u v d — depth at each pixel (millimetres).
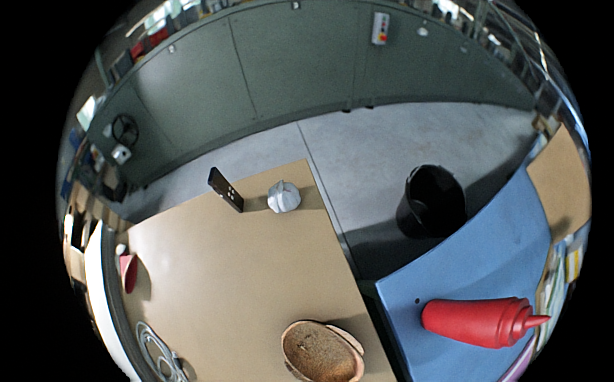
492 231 234
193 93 645
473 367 90
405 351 154
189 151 953
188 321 166
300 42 663
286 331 158
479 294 178
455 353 129
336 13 545
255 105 912
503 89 1330
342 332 158
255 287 211
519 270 173
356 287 213
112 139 423
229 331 172
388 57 864
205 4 351
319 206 274
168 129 717
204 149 1011
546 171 206
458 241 234
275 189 238
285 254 237
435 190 738
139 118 514
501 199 269
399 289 207
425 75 1051
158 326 139
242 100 844
